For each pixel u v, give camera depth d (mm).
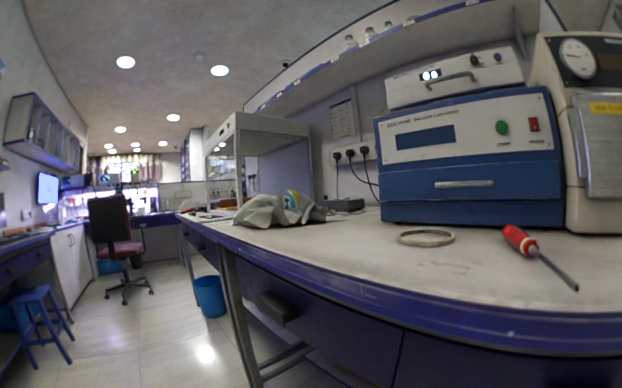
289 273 255
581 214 110
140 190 2519
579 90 81
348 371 650
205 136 4277
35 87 631
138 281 1677
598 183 78
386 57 635
